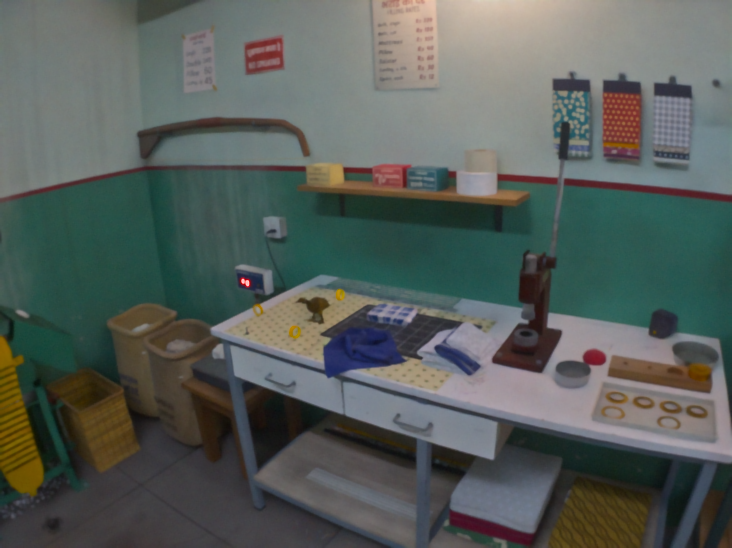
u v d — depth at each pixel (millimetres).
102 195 2501
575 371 1315
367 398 1430
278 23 1991
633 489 1649
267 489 1855
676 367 1227
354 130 1943
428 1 1636
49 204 2229
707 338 1425
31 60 1993
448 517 1584
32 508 1797
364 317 1751
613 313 1599
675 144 1320
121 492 1984
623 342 1462
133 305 2762
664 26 1265
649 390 1160
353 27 1819
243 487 2079
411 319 1689
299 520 1889
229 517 1892
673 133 1314
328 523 1873
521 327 1569
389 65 1785
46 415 1843
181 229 2689
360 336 1500
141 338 2417
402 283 2018
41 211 2193
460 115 1704
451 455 1976
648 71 1335
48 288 2274
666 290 1482
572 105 1457
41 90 2077
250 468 1872
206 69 2276
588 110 1439
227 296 2621
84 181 2391
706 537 1307
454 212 1817
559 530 1396
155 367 2255
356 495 1771
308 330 1668
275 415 2640
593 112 1465
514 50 1540
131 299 2746
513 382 1297
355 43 1834
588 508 1468
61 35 2102
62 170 2267
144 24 2452
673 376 1186
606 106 1402
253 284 2191
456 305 1828
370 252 2059
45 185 2194
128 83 2521
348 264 2135
